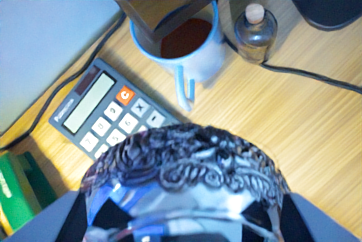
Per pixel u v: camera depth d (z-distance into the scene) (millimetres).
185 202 111
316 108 389
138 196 113
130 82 423
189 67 352
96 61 429
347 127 379
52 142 452
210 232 107
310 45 399
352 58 387
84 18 447
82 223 112
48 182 443
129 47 446
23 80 454
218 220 110
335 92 387
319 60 394
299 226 99
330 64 391
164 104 426
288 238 109
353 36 390
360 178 370
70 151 445
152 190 112
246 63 411
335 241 92
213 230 108
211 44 334
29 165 441
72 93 431
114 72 426
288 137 391
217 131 129
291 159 387
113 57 449
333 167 377
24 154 448
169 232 107
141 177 115
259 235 114
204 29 420
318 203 376
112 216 115
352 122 379
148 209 111
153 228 109
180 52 423
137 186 114
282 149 391
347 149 377
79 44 479
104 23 483
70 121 428
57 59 470
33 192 408
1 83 430
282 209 115
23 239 92
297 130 390
